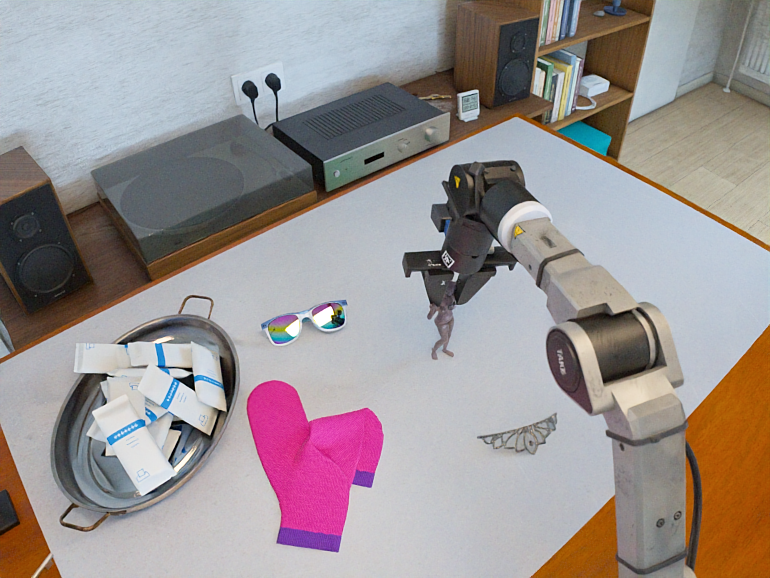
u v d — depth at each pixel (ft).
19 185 3.548
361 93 5.572
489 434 2.734
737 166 8.798
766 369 3.001
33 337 3.816
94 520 2.478
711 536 2.366
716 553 2.310
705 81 10.902
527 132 4.782
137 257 4.199
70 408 2.811
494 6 5.653
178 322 3.201
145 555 2.371
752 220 7.803
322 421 2.758
